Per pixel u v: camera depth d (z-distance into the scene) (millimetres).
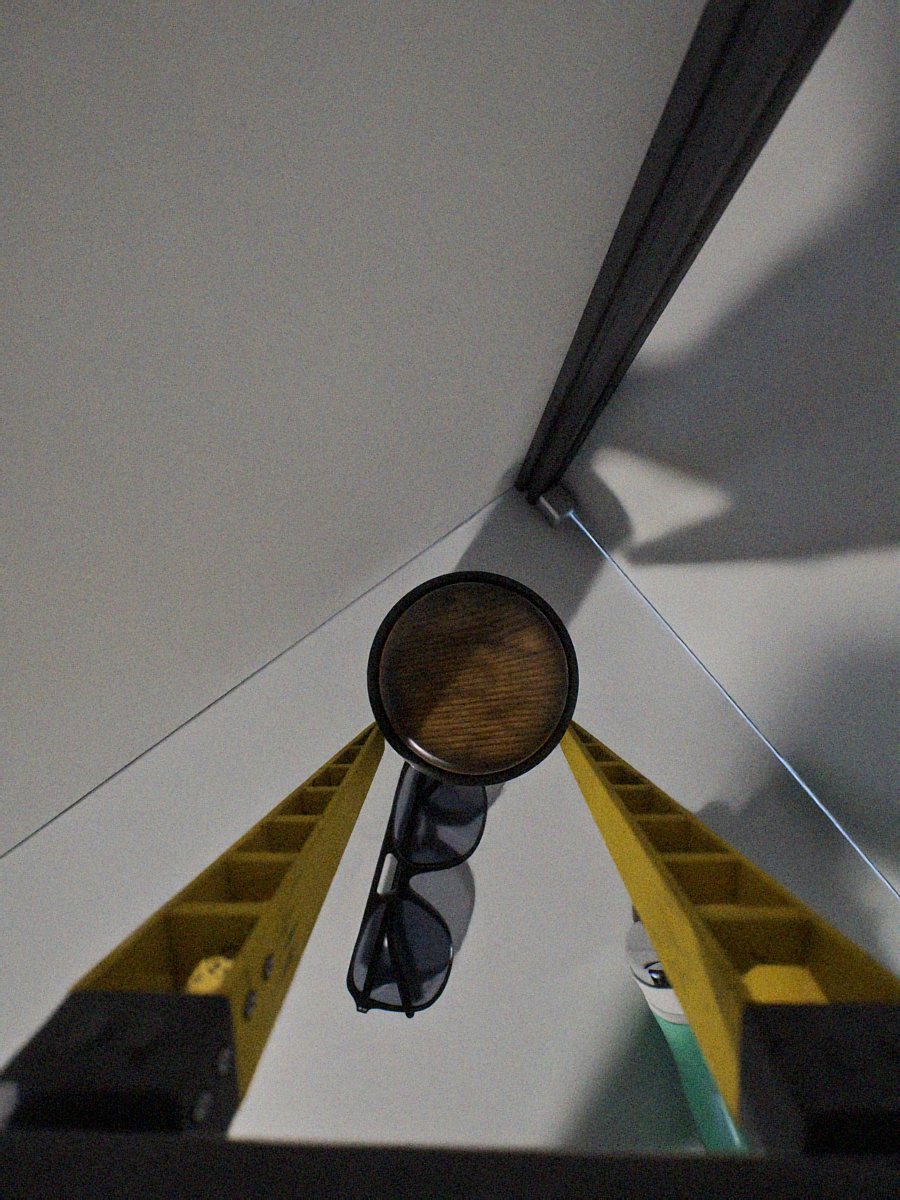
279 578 181
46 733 162
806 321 122
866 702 188
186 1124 53
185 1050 57
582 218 117
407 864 234
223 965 80
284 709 268
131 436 85
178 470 99
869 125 91
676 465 194
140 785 257
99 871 248
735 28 87
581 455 248
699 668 279
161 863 249
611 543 280
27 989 236
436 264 98
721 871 90
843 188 100
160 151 55
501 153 85
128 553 111
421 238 90
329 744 264
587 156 100
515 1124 229
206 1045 58
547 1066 235
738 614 221
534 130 86
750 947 75
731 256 127
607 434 219
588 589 287
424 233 89
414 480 187
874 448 127
